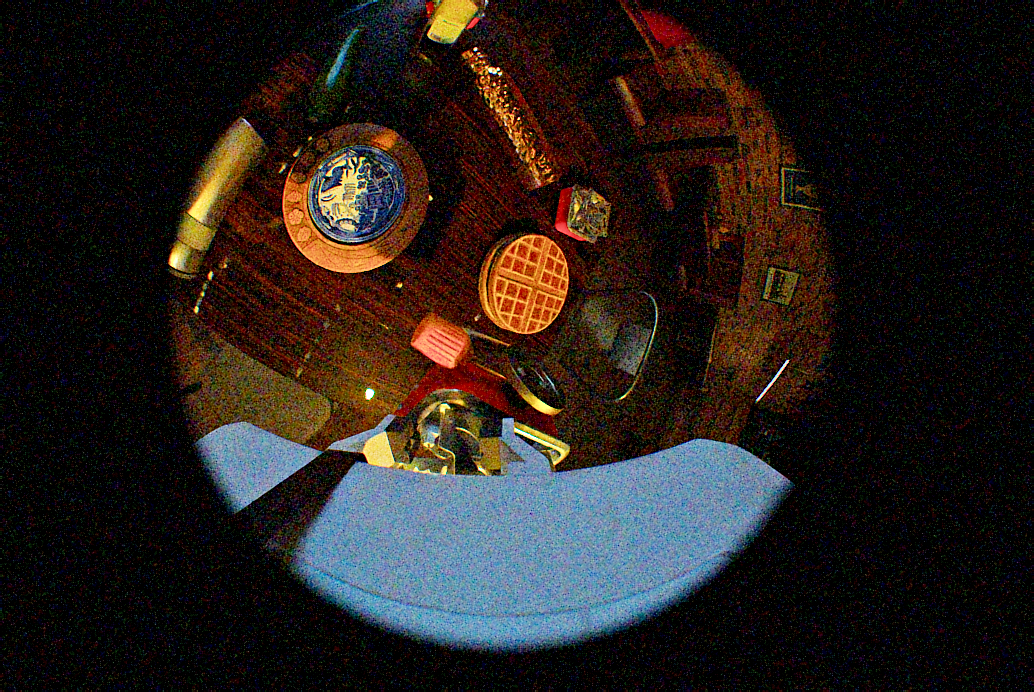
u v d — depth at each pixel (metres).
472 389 0.111
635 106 1.085
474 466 0.088
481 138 0.323
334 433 0.930
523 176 0.335
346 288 0.271
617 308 2.137
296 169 0.178
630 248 2.080
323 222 0.220
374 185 0.250
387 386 0.331
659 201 1.634
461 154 0.314
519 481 0.051
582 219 0.395
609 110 1.237
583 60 1.265
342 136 0.195
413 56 0.215
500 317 0.377
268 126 0.143
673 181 1.540
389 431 0.086
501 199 0.372
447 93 0.269
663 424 5.852
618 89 1.037
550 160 0.313
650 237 2.331
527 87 0.338
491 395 0.119
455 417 0.105
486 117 0.287
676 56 0.951
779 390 2.961
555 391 0.138
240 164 0.115
